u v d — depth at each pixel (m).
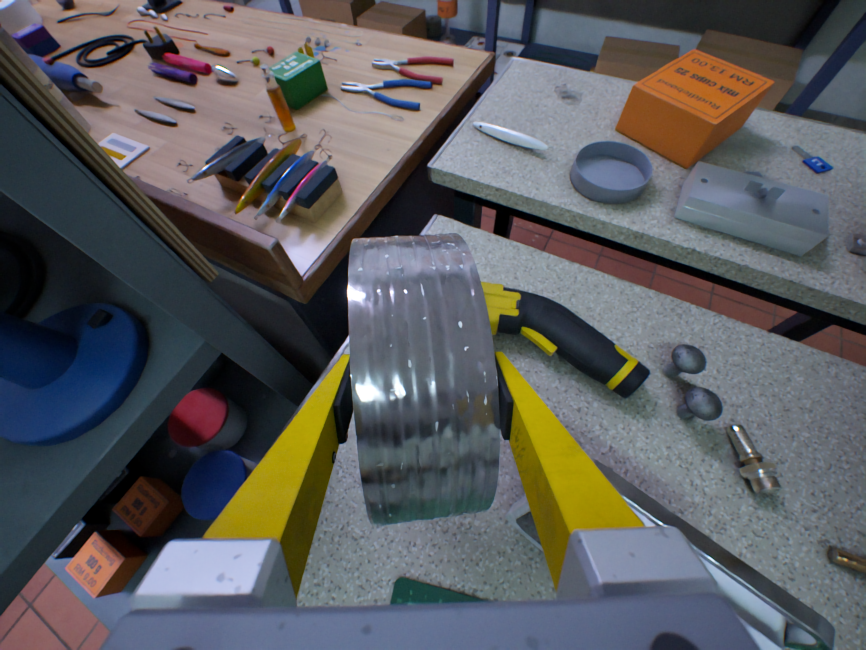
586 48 1.811
